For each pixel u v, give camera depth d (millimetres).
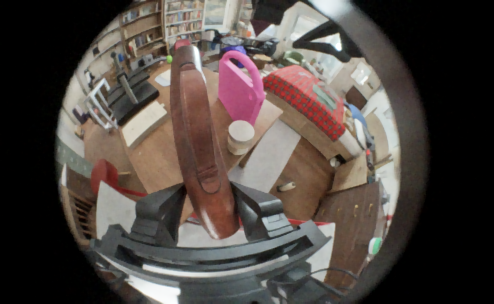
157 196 65
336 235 574
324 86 1459
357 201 598
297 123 1456
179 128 95
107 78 548
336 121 1052
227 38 1472
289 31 1967
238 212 112
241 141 290
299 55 2321
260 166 1241
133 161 285
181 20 840
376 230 252
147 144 323
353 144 1021
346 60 52
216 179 97
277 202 77
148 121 332
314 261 268
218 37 1439
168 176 298
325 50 62
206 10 996
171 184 291
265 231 62
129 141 283
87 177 416
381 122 895
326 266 251
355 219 504
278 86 1239
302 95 1138
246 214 103
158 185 280
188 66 97
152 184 276
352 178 892
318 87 1342
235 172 1162
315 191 1236
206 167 93
